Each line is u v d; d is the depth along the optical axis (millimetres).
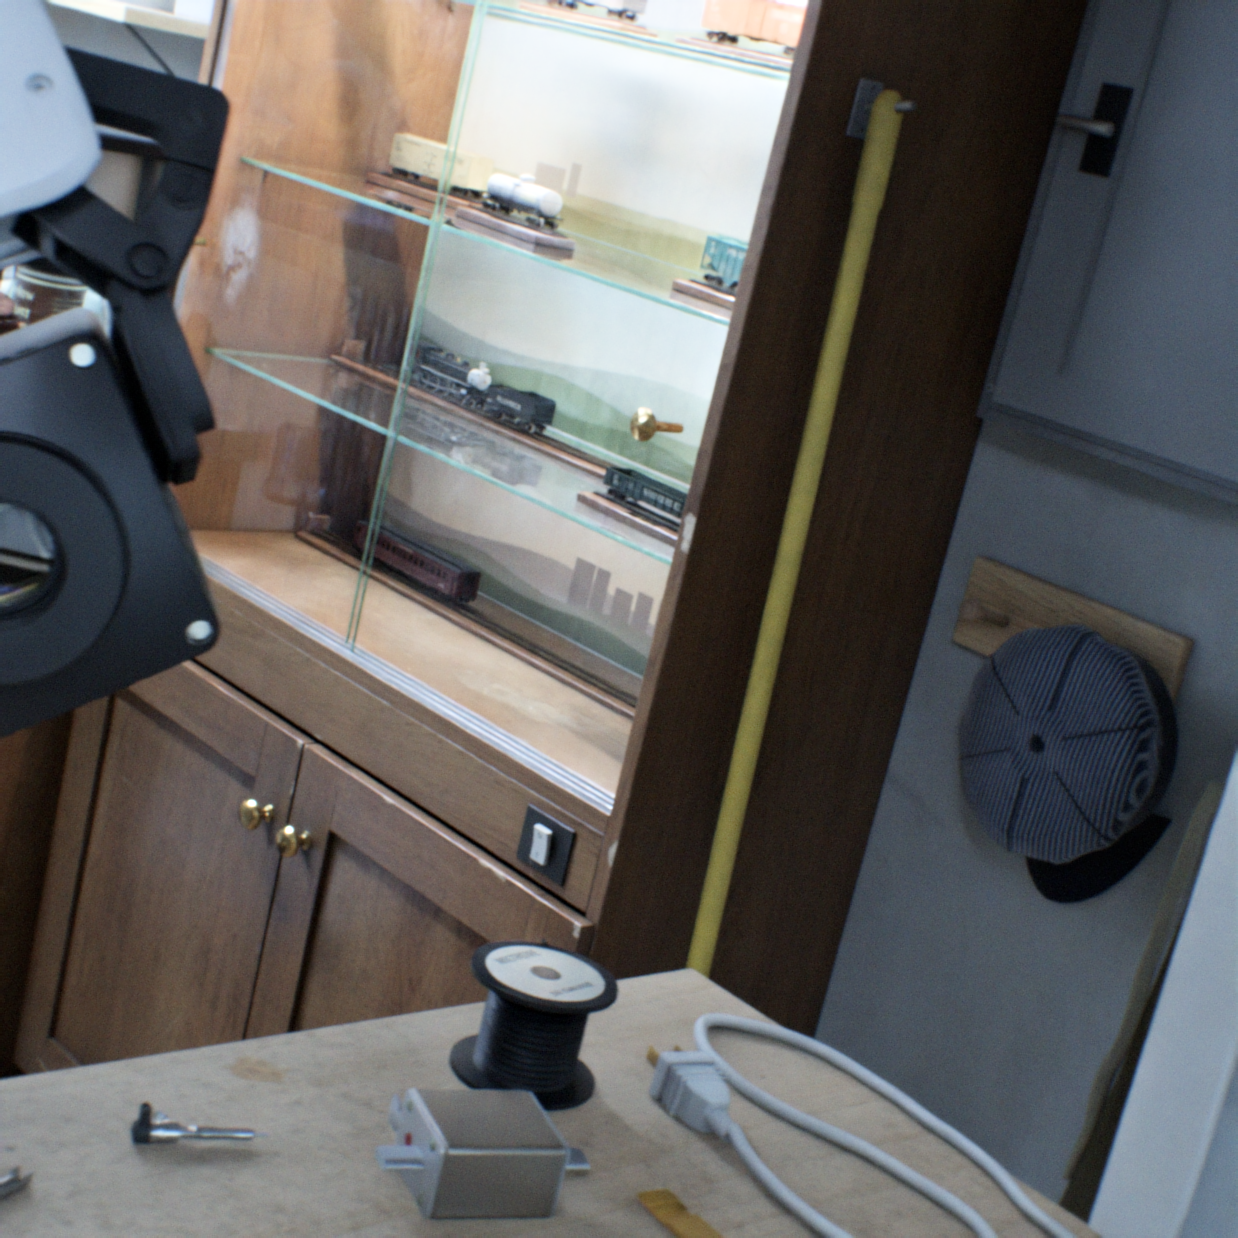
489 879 2112
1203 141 1874
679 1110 898
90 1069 830
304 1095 849
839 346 1910
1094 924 2070
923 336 2055
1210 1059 845
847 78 1874
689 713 2014
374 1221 772
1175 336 1895
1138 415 1922
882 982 2259
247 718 2413
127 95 504
